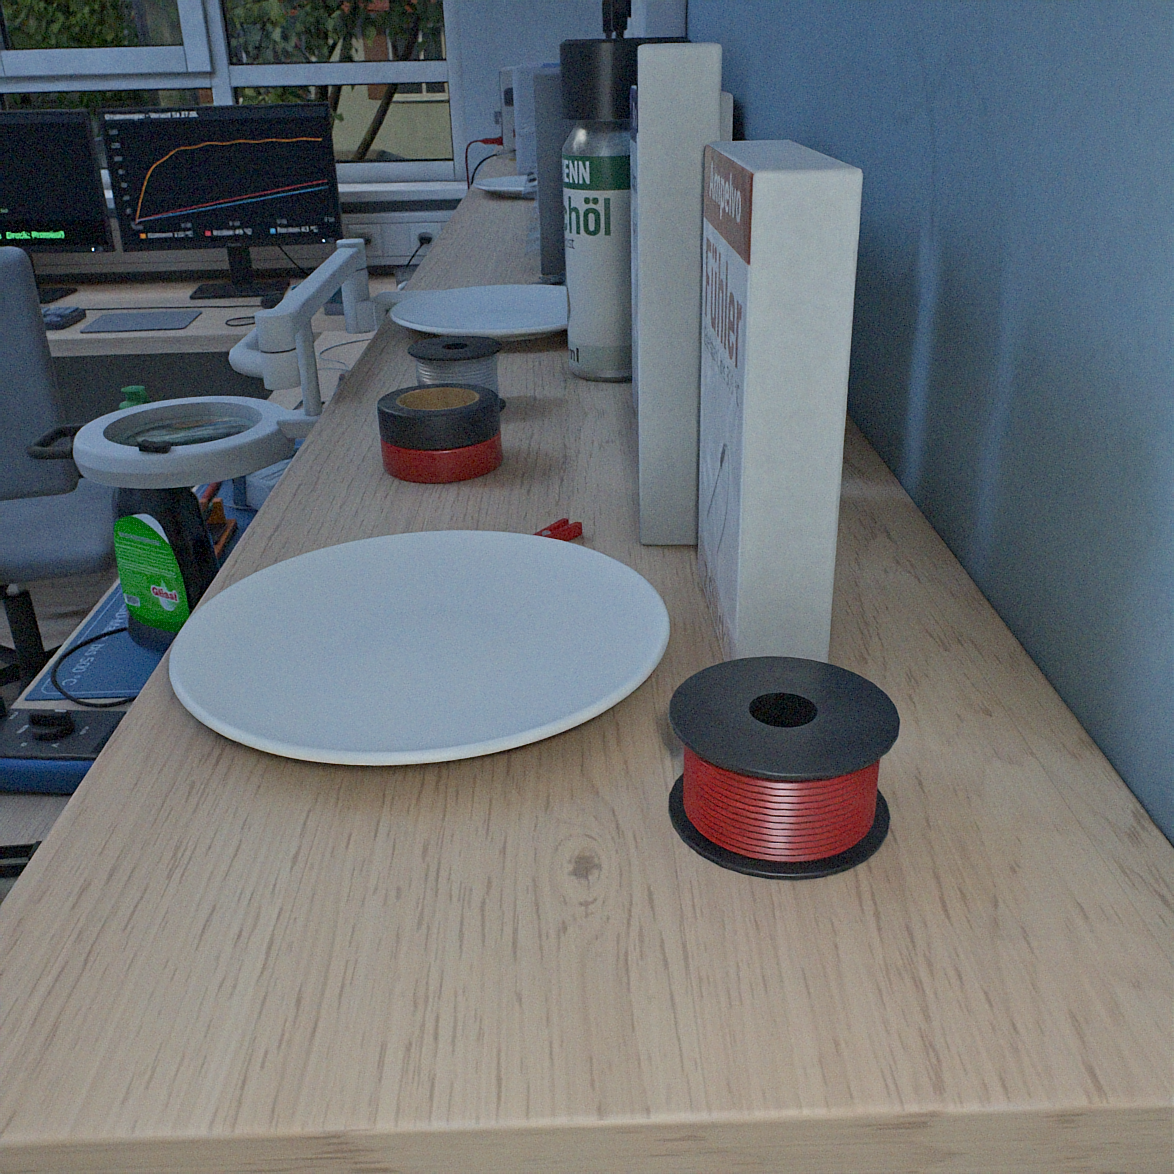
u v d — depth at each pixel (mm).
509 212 1455
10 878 866
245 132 2821
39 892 297
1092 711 353
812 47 727
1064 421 367
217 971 270
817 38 712
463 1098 236
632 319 655
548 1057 245
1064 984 260
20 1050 250
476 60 2968
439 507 536
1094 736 352
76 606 3091
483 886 295
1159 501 308
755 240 315
